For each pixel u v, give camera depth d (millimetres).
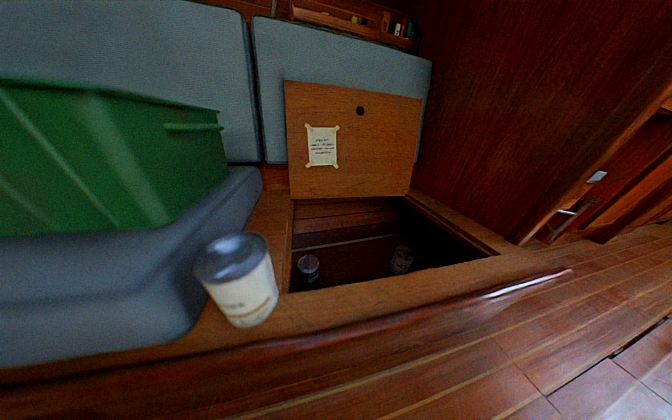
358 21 558
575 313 502
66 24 294
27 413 118
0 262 116
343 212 786
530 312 502
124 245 145
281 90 449
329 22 516
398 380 347
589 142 254
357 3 654
